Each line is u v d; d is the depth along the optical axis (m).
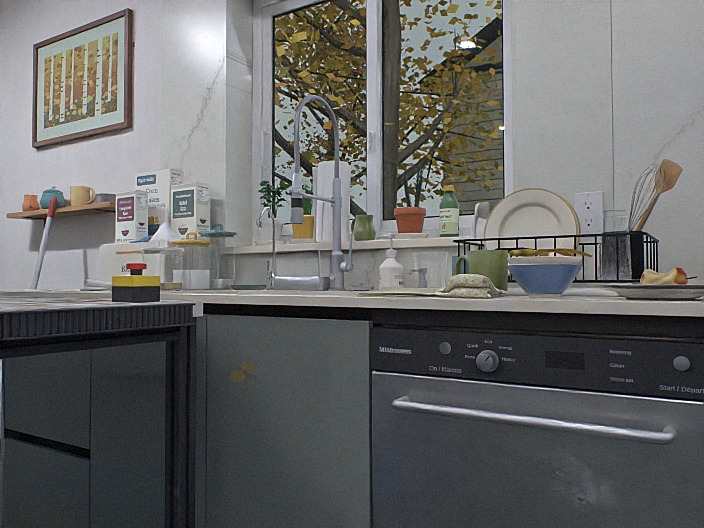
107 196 2.503
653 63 1.464
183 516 1.215
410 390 1.109
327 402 1.210
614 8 1.516
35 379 1.782
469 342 1.049
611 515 0.919
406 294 1.154
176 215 2.217
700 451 0.857
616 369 0.919
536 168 1.613
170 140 2.409
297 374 1.252
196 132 2.329
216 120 2.271
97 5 2.714
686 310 0.860
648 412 0.894
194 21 2.349
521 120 1.638
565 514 0.955
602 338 0.936
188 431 1.235
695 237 1.408
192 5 2.357
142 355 1.522
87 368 1.645
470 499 1.042
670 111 1.442
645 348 0.898
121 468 1.557
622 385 0.914
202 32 2.323
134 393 1.535
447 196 1.807
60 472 1.703
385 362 1.139
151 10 2.509
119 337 1.096
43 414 1.755
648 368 0.895
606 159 1.518
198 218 2.167
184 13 2.381
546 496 0.972
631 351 0.908
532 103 1.623
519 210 1.484
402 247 1.807
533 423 0.933
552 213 1.438
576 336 0.974
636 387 0.904
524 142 1.632
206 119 2.300
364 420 1.161
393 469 1.125
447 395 1.069
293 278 1.922
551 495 0.968
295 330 1.258
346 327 1.189
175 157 2.391
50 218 2.600
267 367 1.297
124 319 1.063
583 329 0.958
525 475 0.991
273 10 2.340
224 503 1.357
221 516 1.361
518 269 1.065
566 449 0.957
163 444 1.471
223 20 2.263
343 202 2.001
